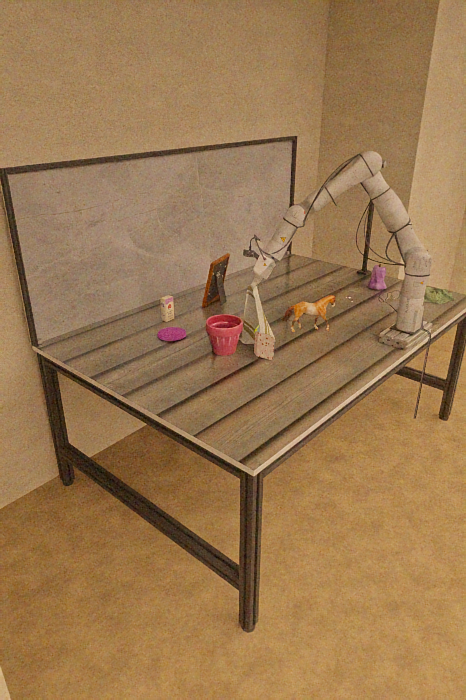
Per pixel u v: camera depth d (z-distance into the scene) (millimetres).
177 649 1729
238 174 2740
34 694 1601
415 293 2068
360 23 2929
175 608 1864
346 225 3410
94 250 2218
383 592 1924
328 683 1632
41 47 1855
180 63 2332
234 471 1517
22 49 1809
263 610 1858
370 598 1902
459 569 2016
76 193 2076
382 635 1774
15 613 1846
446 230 3727
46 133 1961
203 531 2185
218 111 2592
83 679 1642
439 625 1807
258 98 2783
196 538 1859
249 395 1788
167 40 2245
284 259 3175
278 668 1673
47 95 1922
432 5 2673
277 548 2106
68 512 2281
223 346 2020
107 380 1878
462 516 2263
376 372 1932
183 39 2307
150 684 1628
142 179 2293
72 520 2239
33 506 2313
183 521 2235
